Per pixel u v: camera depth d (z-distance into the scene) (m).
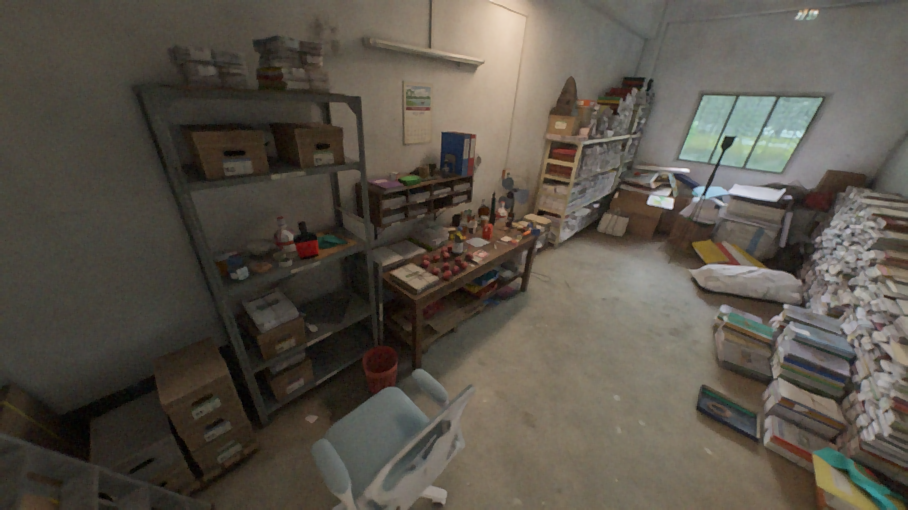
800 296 3.359
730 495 1.719
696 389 2.363
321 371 2.215
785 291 3.381
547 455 1.870
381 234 2.649
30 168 1.215
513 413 2.112
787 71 4.473
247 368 1.761
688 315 3.210
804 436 1.934
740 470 1.842
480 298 2.936
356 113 1.650
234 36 1.510
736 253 4.261
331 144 1.643
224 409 1.570
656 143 5.835
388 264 2.319
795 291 3.364
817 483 1.655
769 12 4.427
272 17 1.590
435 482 1.712
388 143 2.371
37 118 1.185
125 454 1.336
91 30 1.202
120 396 1.702
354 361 2.343
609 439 1.977
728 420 2.134
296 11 1.654
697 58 5.100
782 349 2.312
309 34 1.736
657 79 5.547
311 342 1.987
